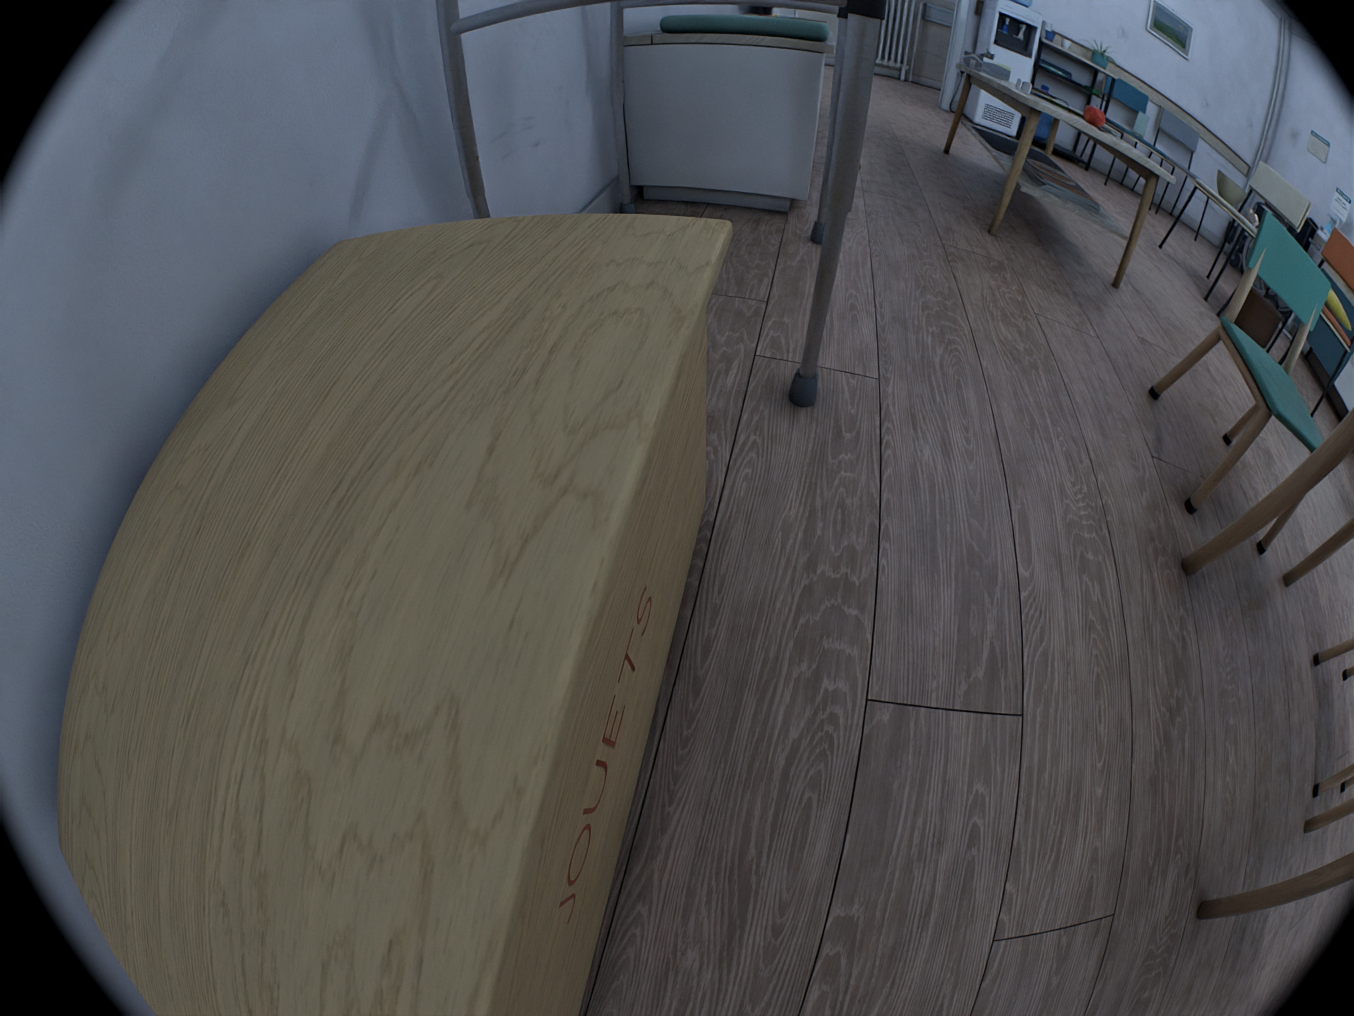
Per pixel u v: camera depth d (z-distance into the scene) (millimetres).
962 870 332
